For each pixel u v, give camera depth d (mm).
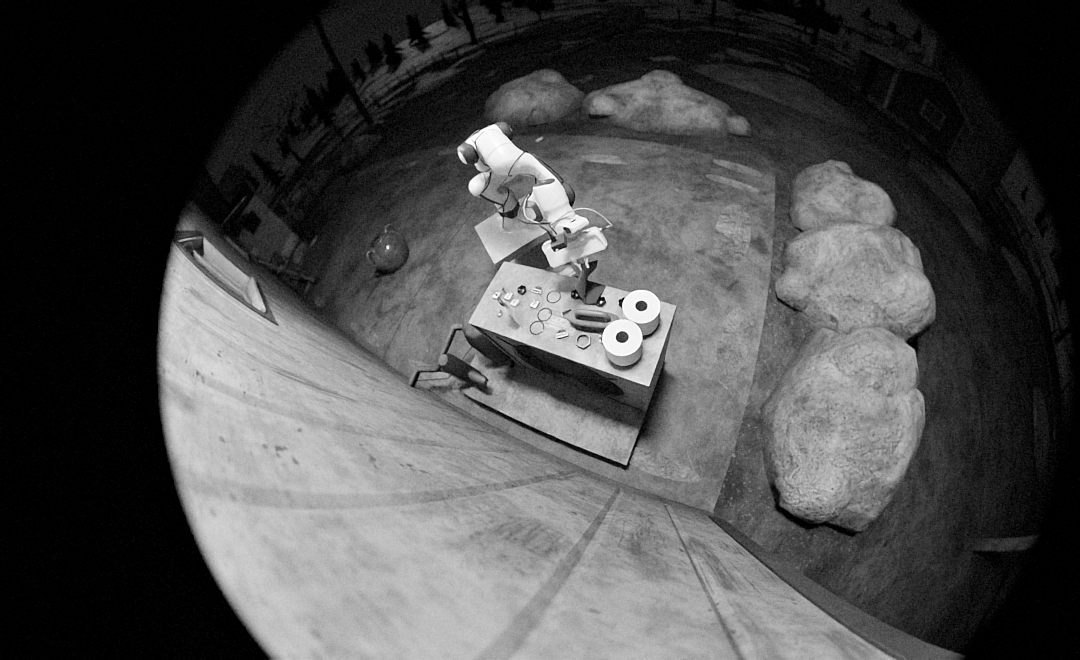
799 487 1118
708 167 2308
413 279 2148
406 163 3165
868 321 1320
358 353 1363
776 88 3041
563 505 639
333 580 84
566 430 1484
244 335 235
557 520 511
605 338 874
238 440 86
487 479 576
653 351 954
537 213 791
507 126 767
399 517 235
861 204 1540
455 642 108
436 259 2191
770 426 1431
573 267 1761
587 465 1548
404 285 2141
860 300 1316
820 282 1512
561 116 2915
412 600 127
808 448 1182
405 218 2526
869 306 1281
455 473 503
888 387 989
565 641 163
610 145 2535
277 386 250
